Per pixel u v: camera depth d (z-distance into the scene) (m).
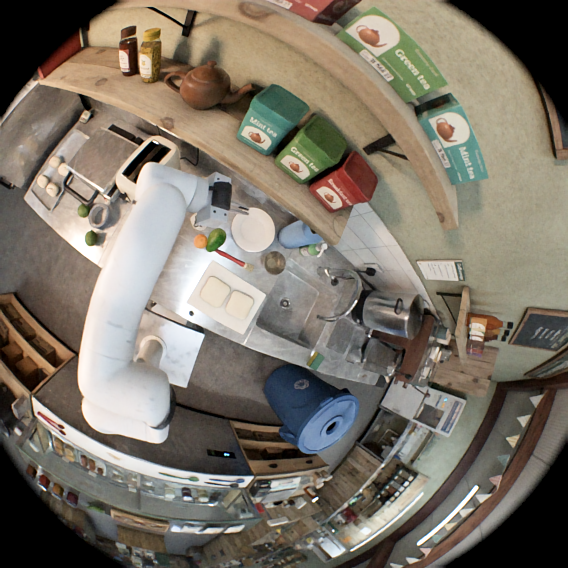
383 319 0.849
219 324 0.800
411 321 0.732
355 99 0.255
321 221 0.439
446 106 0.099
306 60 0.197
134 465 0.513
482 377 0.786
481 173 0.138
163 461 0.666
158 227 0.190
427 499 1.076
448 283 0.657
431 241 0.528
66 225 0.417
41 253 0.709
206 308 0.756
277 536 1.141
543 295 0.212
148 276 0.192
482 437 1.169
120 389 0.143
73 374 0.701
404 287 0.930
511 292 0.374
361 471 2.349
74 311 0.966
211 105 0.263
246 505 0.668
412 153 0.154
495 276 0.404
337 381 2.450
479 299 0.574
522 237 0.211
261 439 1.615
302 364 1.023
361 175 0.332
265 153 0.350
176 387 1.462
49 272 0.788
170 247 0.212
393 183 0.426
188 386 1.520
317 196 0.416
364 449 2.718
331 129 0.293
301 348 1.013
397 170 0.379
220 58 0.214
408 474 1.766
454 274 0.567
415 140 0.136
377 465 2.225
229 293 0.792
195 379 1.556
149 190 0.183
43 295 0.743
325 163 0.305
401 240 0.629
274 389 1.717
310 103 0.312
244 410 1.802
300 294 1.223
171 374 0.707
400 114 0.117
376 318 0.890
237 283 0.816
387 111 0.123
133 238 0.166
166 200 0.198
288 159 0.338
